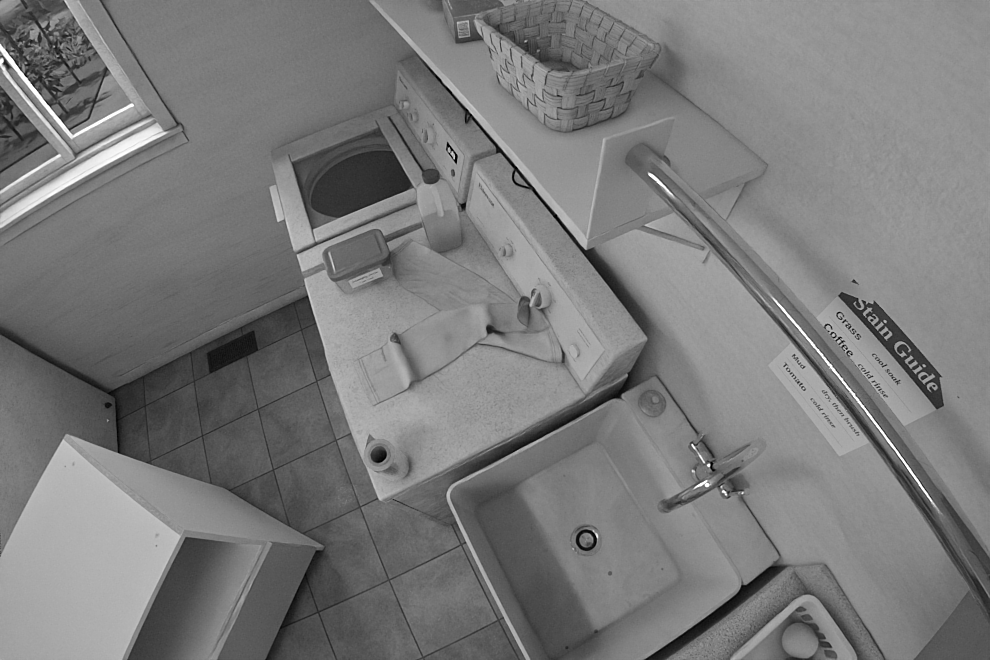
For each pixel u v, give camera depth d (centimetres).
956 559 19.7
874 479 54.1
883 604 58.2
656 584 108.9
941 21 25.8
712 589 89.6
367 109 162.4
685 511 95.0
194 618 109.1
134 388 201.5
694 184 49.5
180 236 160.7
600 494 122.1
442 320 109.4
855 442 55.5
